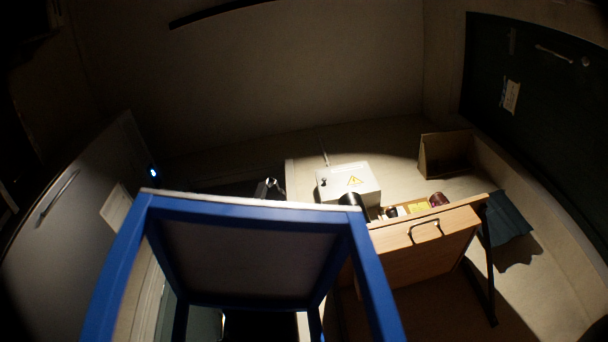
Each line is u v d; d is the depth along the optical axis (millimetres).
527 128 1105
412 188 1468
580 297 571
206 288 651
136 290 1034
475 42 1362
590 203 659
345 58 1913
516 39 964
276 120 2189
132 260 312
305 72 1952
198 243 514
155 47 1564
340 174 1466
